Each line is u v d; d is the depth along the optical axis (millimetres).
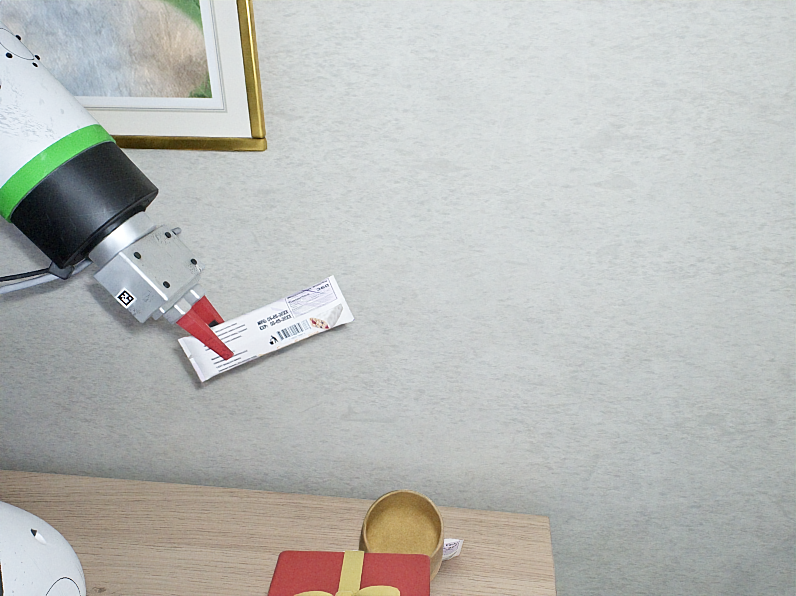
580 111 615
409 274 707
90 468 888
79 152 495
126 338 793
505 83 614
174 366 800
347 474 832
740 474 752
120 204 503
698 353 698
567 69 602
